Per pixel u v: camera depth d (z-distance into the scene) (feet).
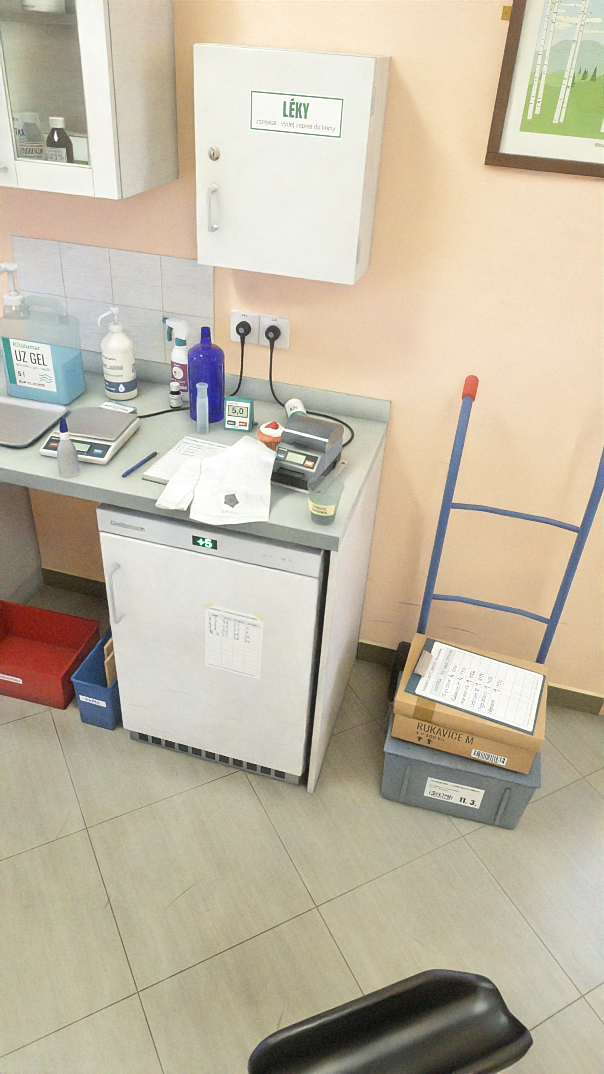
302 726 6.284
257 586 5.552
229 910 5.864
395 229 5.734
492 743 6.076
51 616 7.942
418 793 6.589
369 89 4.733
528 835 6.580
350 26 5.082
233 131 5.092
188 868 6.136
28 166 5.166
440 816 6.691
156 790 6.739
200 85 4.988
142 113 5.191
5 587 8.221
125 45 4.801
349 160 4.995
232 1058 5.017
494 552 7.089
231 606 5.738
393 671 7.426
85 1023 5.137
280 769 6.688
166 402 6.667
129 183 5.219
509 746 6.036
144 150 5.327
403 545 7.329
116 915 5.776
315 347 6.444
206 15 5.279
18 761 6.905
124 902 5.865
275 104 4.927
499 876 6.240
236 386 6.796
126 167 5.134
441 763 6.250
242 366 6.634
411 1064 2.465
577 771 7.195
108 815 6.497
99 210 6.291
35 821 6.404
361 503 5.912
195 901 5.908
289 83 4.837
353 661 8.097
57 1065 4.917
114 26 4.634
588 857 6.433
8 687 7.443
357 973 5.526
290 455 5.490
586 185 5.223
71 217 6.393
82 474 5.548
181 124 5.733
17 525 8.205
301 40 5.207
